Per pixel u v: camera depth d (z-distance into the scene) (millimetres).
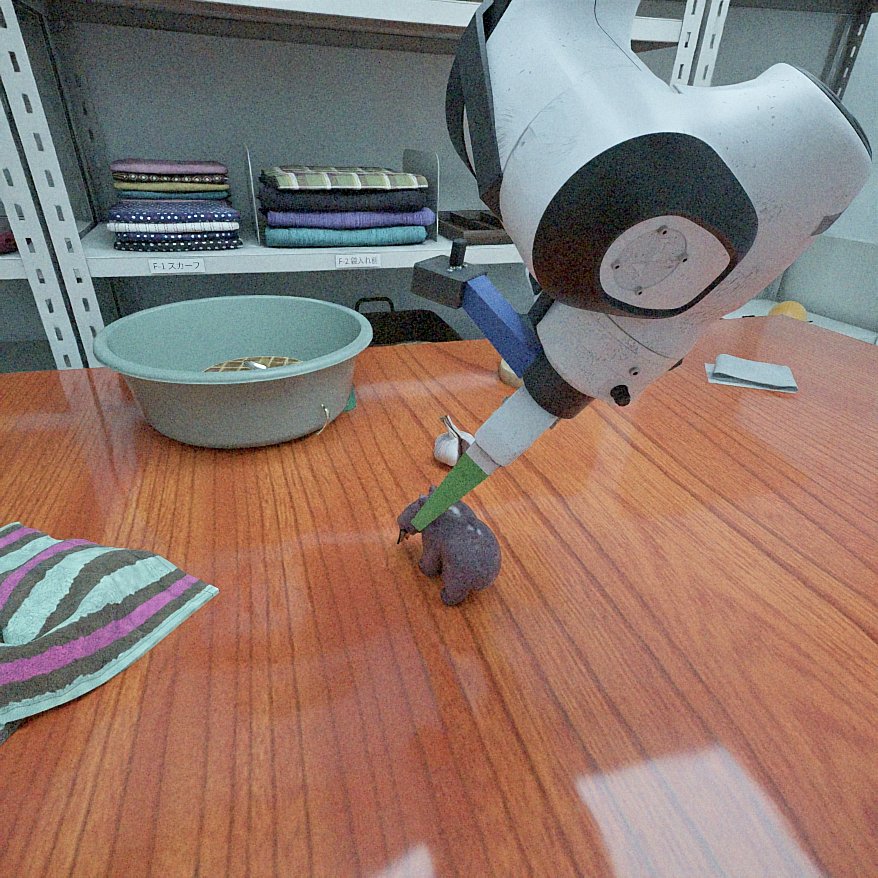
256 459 724
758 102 258
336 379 752
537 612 506
